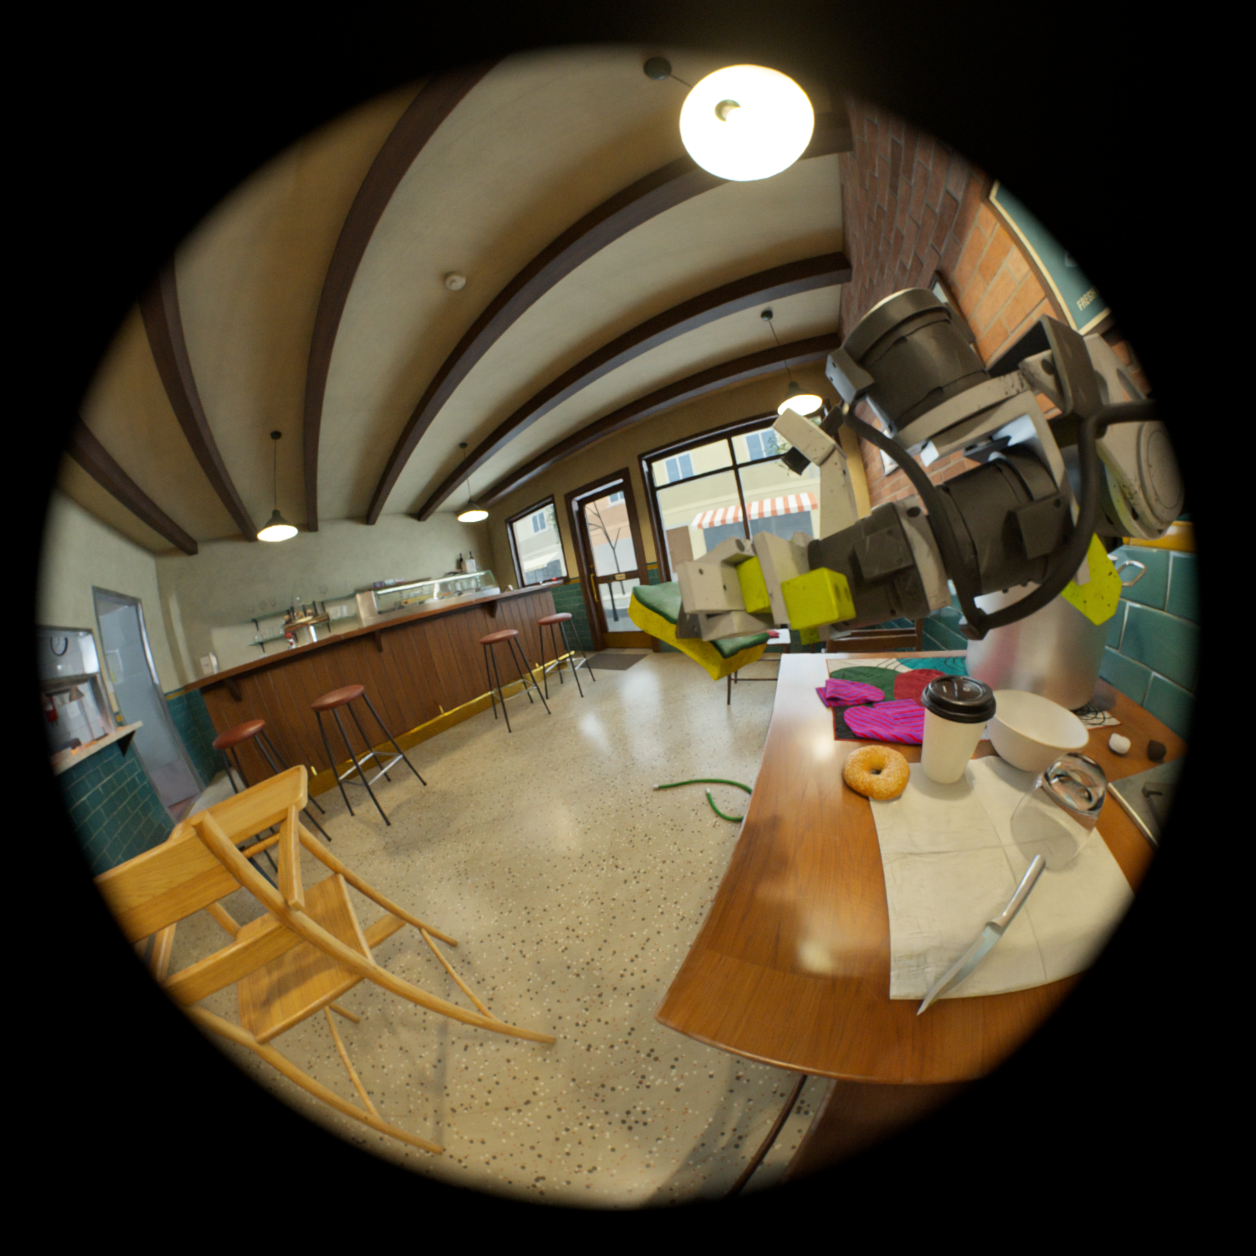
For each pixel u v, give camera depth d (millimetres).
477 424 2058
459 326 980
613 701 2335
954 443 53
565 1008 376
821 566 122
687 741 1596
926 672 416
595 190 380
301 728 1244
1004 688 227
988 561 58
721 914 173
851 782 255
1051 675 147
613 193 400
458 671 2352
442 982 402
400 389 1277
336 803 1203
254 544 1817
